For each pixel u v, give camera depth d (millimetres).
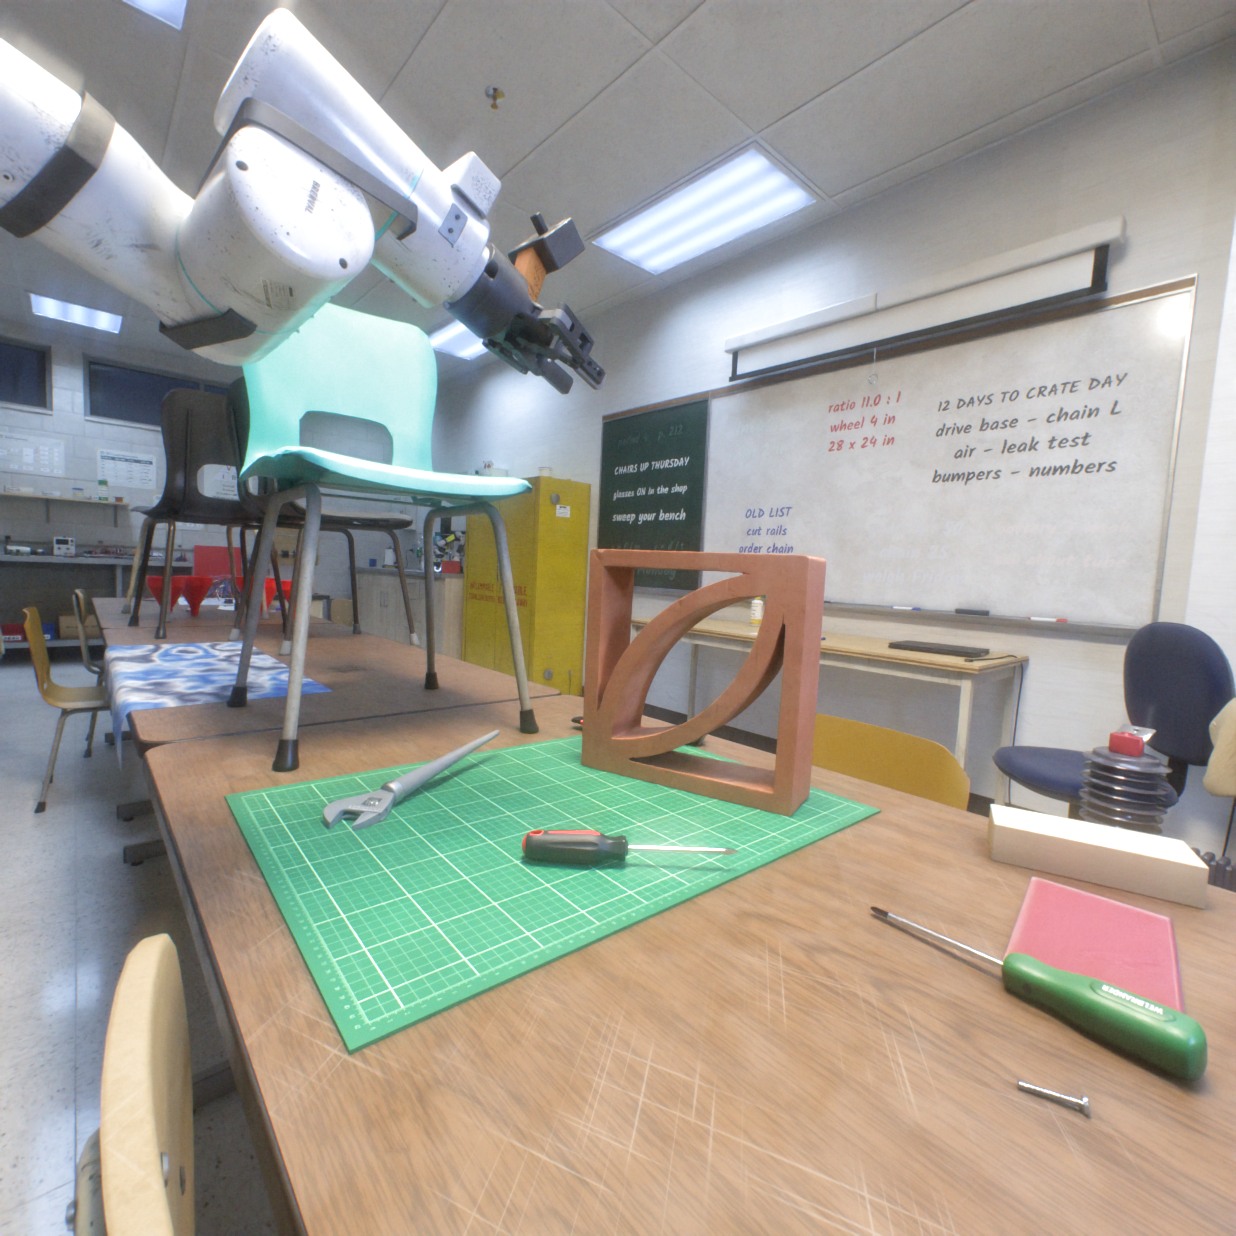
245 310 476
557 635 4550
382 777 754
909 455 2865
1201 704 1737
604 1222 255
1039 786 1803
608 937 452
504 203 3175
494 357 5596
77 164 404
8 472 5291
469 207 532
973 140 2578
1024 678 2540
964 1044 363
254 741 880
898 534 2909
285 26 420
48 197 409
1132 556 2263
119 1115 240
